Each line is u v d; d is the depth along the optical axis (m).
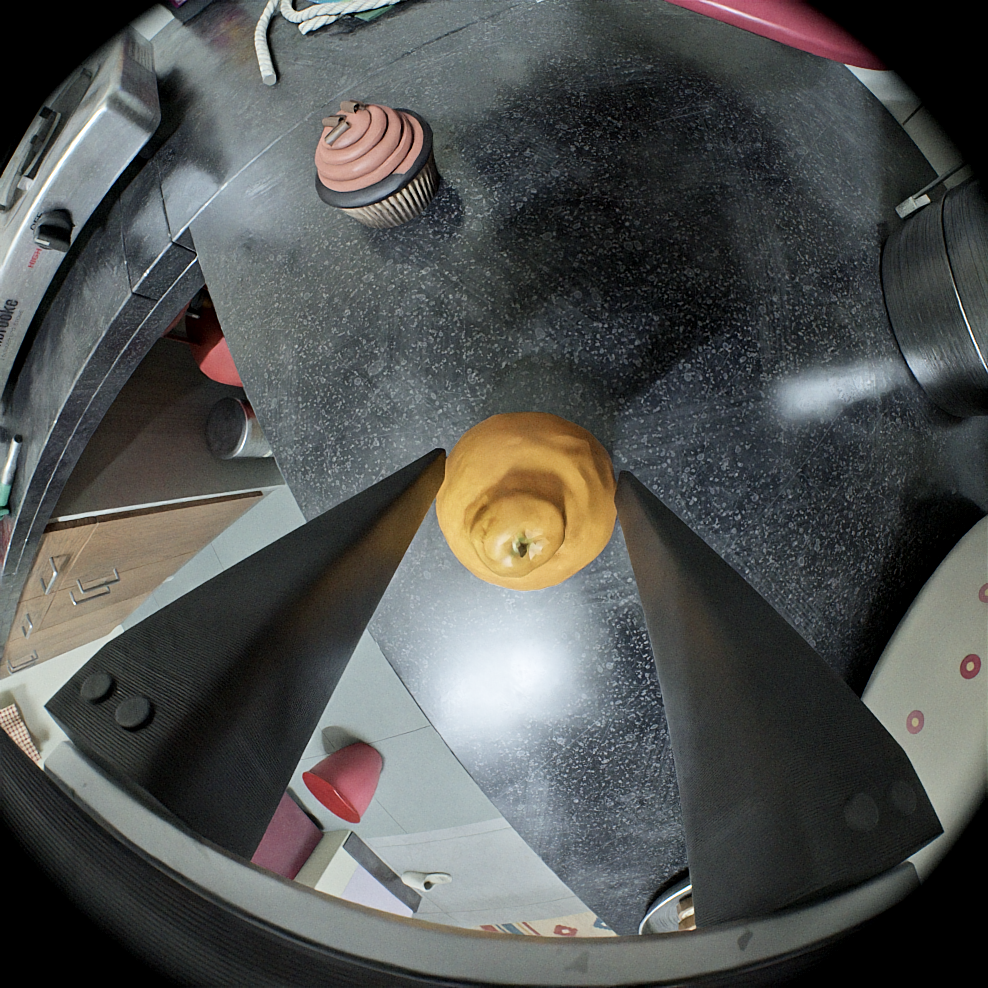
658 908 0.195
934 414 0.137
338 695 1.208
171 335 0.587
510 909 1.216
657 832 0.191
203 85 0.201
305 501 0.208
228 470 0.946
